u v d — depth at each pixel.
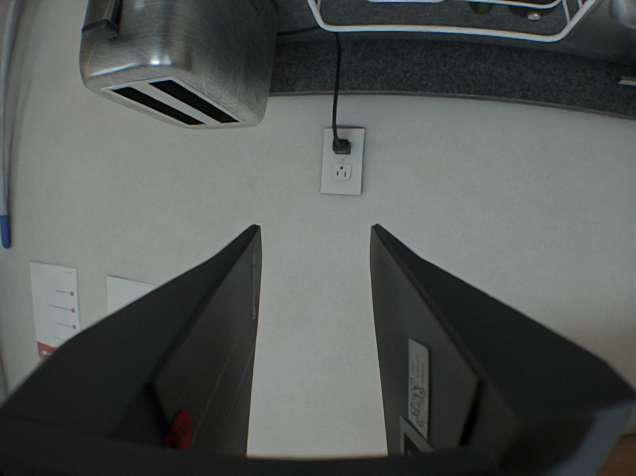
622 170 0.488
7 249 0.807
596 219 0.505
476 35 0.487
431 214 0.567
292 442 0.644
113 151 0.695
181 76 0.304
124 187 0.692
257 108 0.443
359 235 0.594
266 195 0.624
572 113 0.502
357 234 0.594
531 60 0.493
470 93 0.520
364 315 0.600
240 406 0.077
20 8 0.762
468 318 0.052
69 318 0.755
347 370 0.611
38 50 0.752
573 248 0.517
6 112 0.791
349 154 0.577
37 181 0.760
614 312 0.504
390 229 0.582
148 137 0.673
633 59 0.399
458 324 0.051
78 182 0.724
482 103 0.536
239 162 0.632
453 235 0.561
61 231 0.745
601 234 0.504
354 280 0.600
